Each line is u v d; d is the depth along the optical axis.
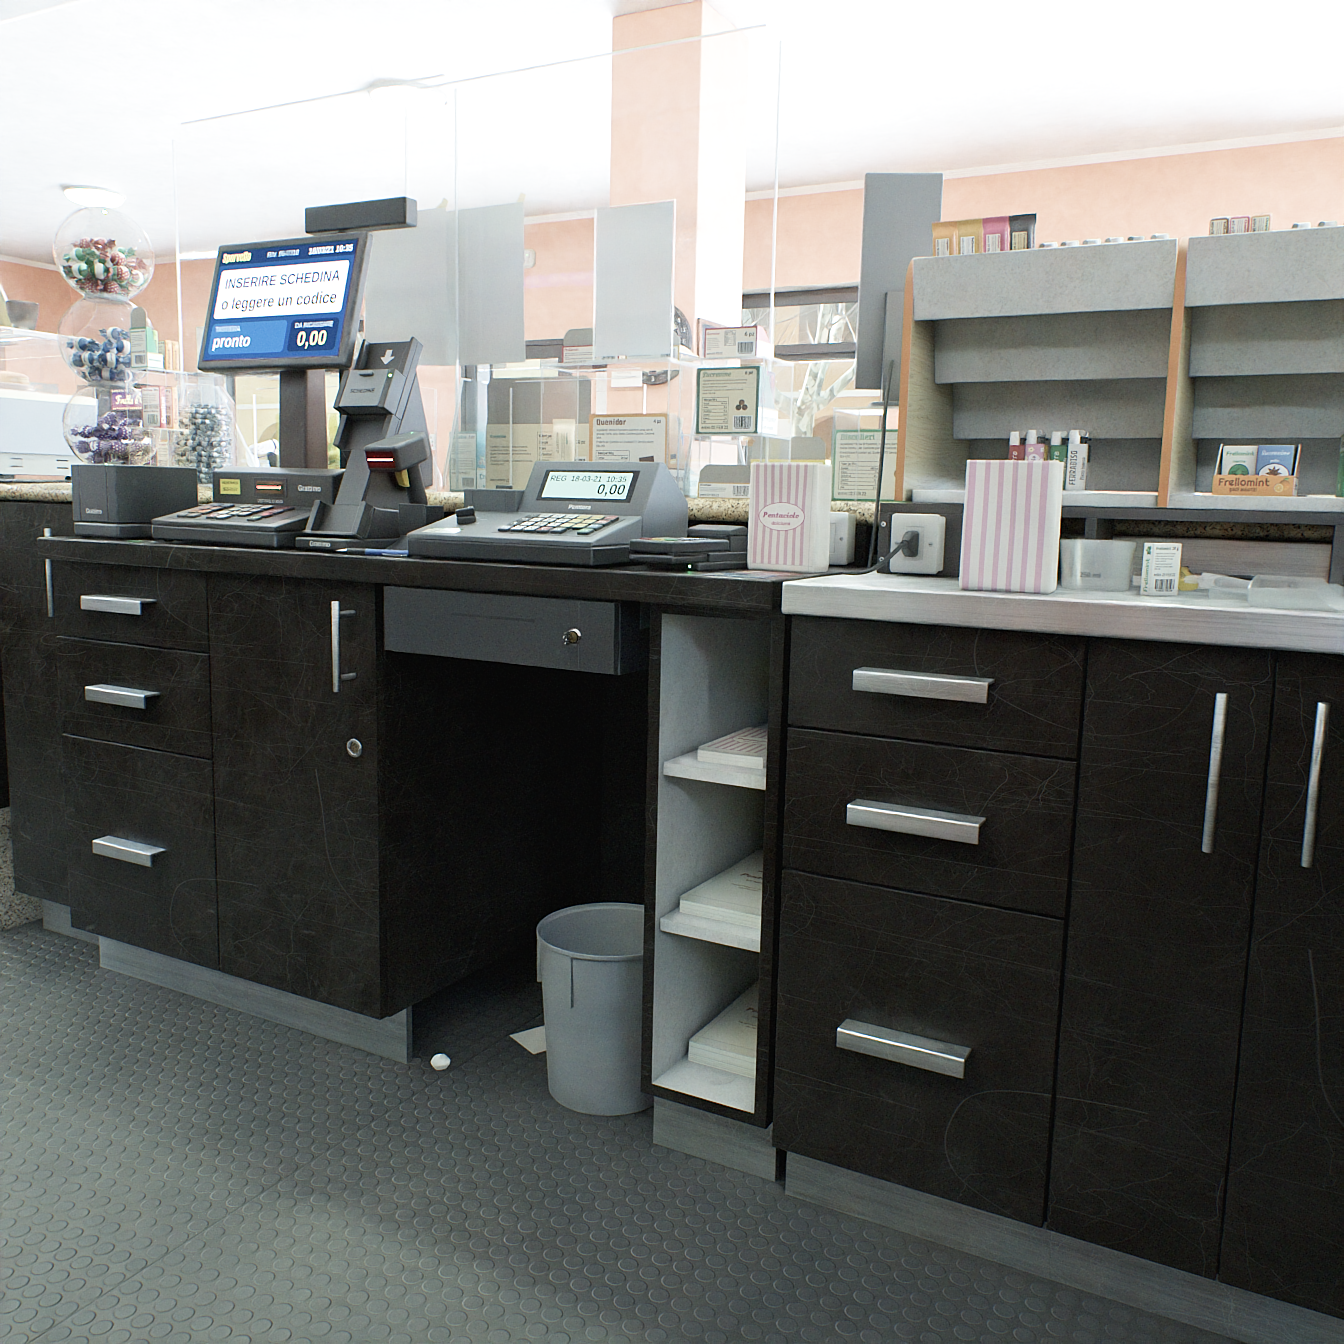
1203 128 6.051
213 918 2.095
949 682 1.356
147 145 6.799
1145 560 1.351
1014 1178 1.421
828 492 1.652
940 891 1.425
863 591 1.402
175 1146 1.729
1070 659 1.321
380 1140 1.757
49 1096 1.861
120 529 2.128
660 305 1.983
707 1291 1.440
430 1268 1.470
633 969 1.797
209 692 2.034
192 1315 1.377
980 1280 1.472
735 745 1.687
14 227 9.071
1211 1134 1.307
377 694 1.853
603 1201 1.619
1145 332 1.566
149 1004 2.199
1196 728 1.267
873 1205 1.582
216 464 2.526
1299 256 1.376
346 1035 2.054
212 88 5.800
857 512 1.833
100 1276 1.441
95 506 2.152
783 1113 1.563
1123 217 6.530
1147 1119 1.338
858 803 1.441
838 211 7.294
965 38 4.956
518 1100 1.883
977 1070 1.428
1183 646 1.264
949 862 1.415
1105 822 1.323
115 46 5.274
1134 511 1.498
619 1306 1.409
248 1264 1.470
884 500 1.941
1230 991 1.281
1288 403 1.600
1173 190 6.397
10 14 3.516
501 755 2.152
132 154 6.991
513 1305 1.407
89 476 2.152
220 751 2.037
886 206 1.787
